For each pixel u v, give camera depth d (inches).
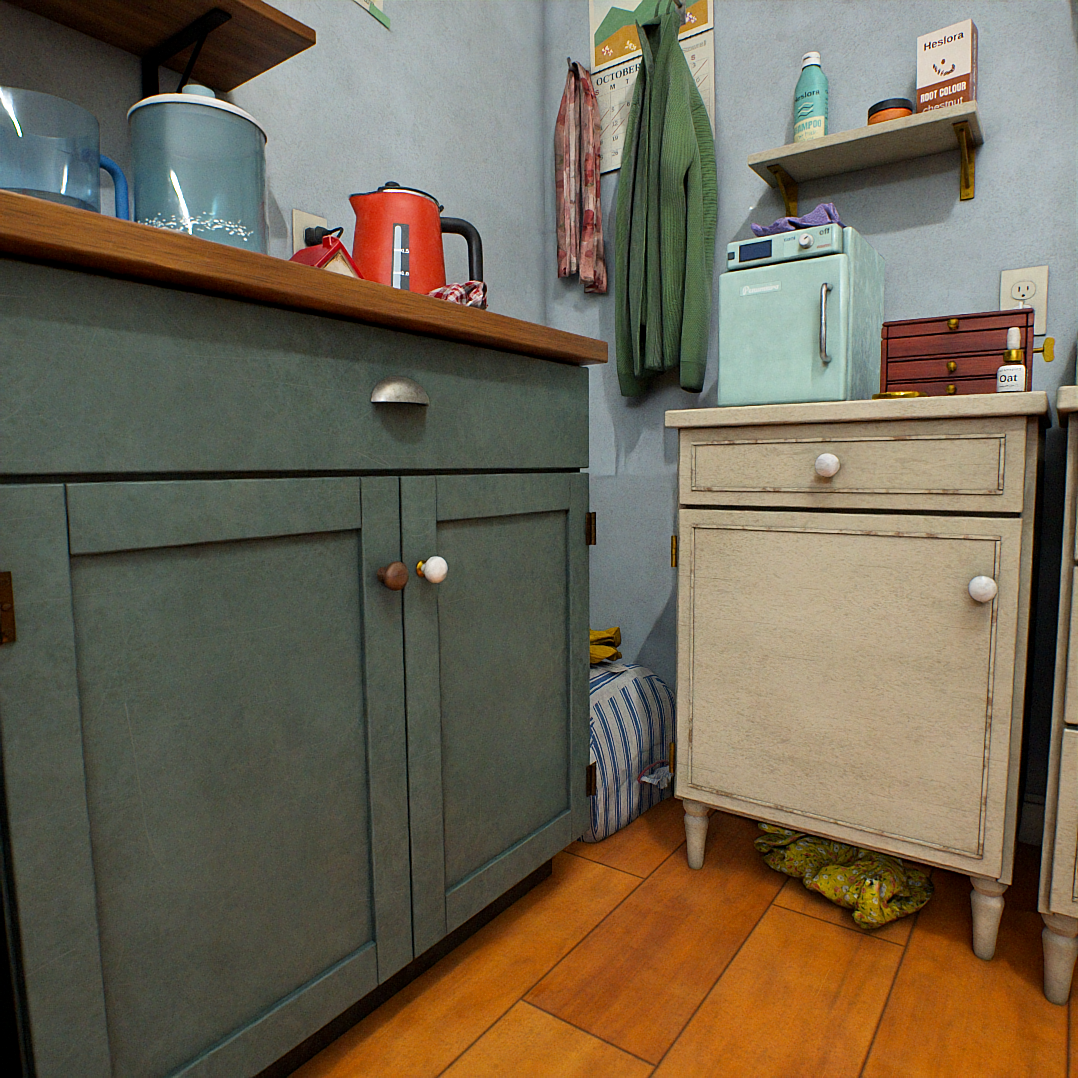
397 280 41.80
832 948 40.43
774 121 57.84
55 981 21.62
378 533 31.32
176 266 22.53
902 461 38.29
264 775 27.65
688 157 55.86
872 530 39.42
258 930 27.69
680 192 56.45
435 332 33.28
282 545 27.87
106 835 23.02
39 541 20.87
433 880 35.07
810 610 41.67
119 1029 23.52
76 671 21.85
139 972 24.01
